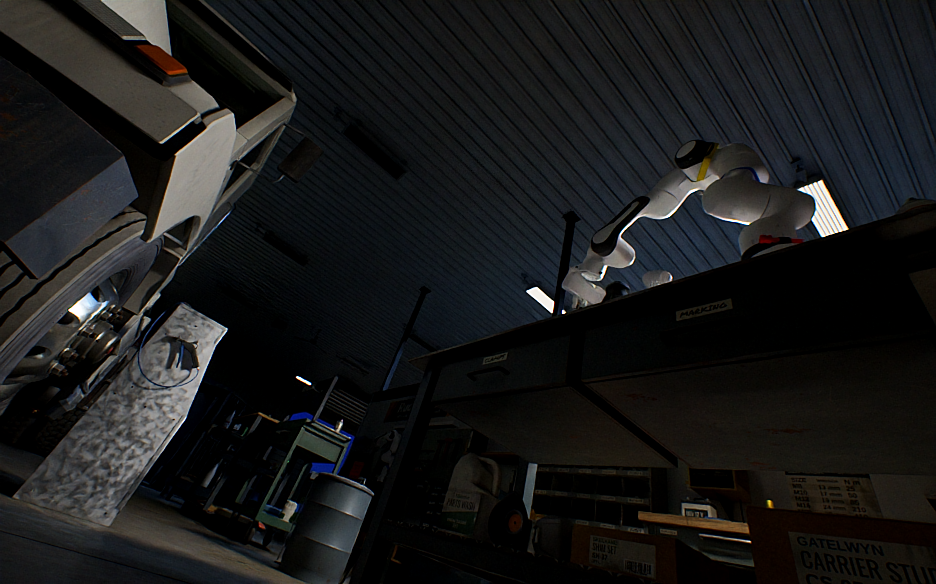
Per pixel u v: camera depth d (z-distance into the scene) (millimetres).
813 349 662
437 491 4266
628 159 5758
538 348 1157
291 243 10053
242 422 3931
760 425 891
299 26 5618
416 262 9186
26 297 1140
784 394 777
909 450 800
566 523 974
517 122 5811
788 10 4035
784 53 4306
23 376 1400
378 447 5914
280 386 20523
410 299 10473
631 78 4902
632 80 4916
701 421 954
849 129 4677
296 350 16196
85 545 1063
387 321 11898
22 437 3832
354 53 5721
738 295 802
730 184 1017
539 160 6191
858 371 669
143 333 17601
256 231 9769
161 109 965
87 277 1259
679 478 3150
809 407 786
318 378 18217
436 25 5110
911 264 658
